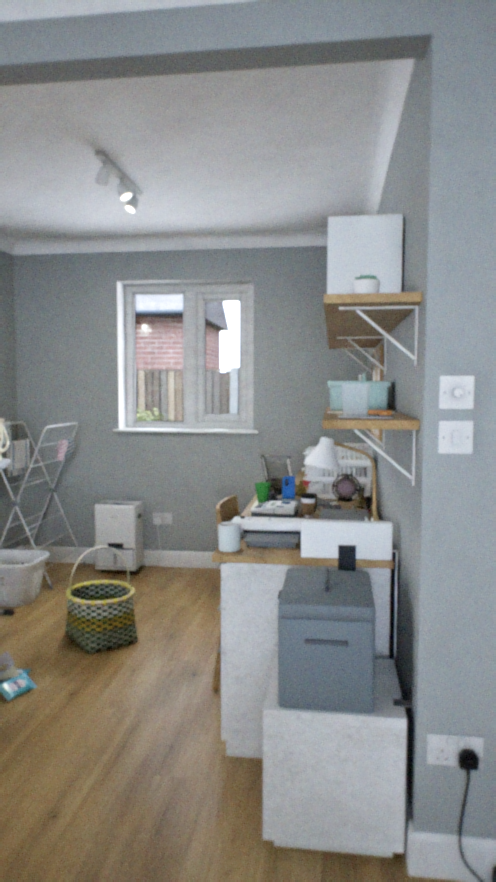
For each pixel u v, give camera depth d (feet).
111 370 15.805
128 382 16.345
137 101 8.066
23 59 5.794
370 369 13.639
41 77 6.058
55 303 15.864
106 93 7.848
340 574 6.963
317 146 9.564
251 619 7.579
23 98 7.986
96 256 15.630
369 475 11.279
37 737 8.168
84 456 16.075
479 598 5.622
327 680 6.013
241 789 7.112
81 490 16.156
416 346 5.995
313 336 15.075
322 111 8.354
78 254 15.687
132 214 13.315
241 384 16.016
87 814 6.695
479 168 5.345
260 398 15.360
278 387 15.281
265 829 6.164
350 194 11.933
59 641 11.257
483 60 5.276
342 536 7.362
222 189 11.635
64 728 8.383
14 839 6.325
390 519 8.595
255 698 7.649
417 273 6.099
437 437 5.562
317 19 5.426
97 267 15.649
